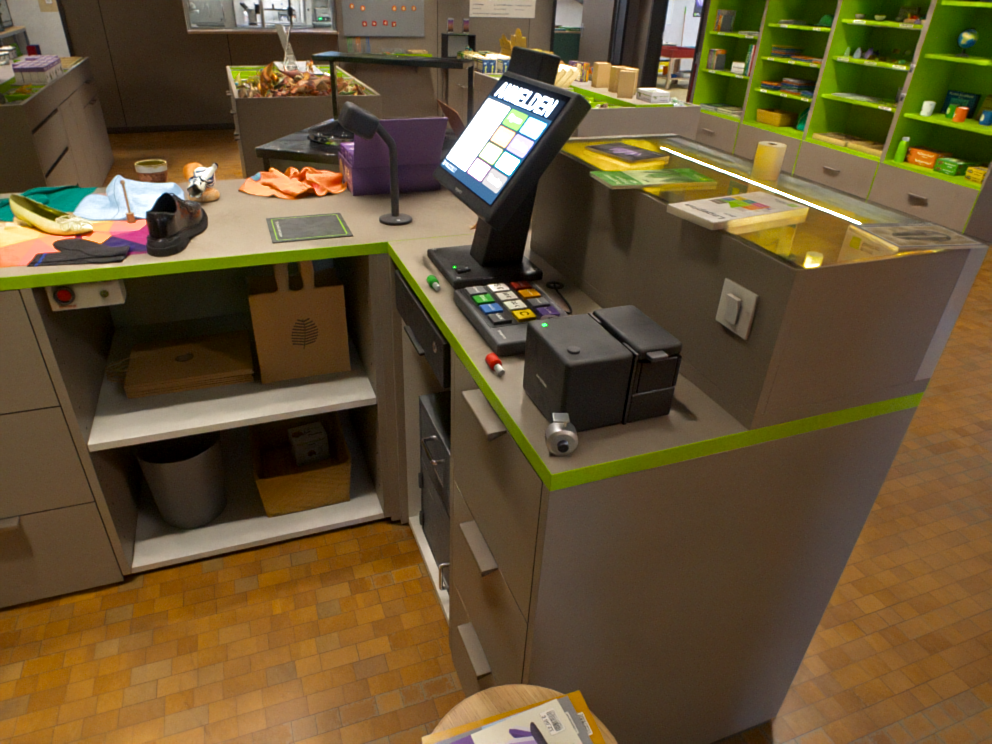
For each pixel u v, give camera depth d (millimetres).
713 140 6918
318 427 2332
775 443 1021
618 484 938
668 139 1583
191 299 2235
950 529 2199
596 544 990
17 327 1442
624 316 1009
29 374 1501
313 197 1955
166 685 1627
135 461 2172
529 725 889
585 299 1377
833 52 5481
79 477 1670
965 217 4614
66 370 1575
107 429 1704
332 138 2807
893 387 1058
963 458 2546
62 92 4478
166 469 1881
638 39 8620
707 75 7058
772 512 1118
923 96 4966
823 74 5556
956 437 2668
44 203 1802
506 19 8015
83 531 1751
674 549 1070
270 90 4261
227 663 1686
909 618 1875
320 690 1630
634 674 1232
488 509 1177
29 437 1574
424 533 2039
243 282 2268
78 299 1477
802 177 5904
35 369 1500
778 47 6082
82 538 1761
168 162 6150
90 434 1683
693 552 1094
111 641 1728
